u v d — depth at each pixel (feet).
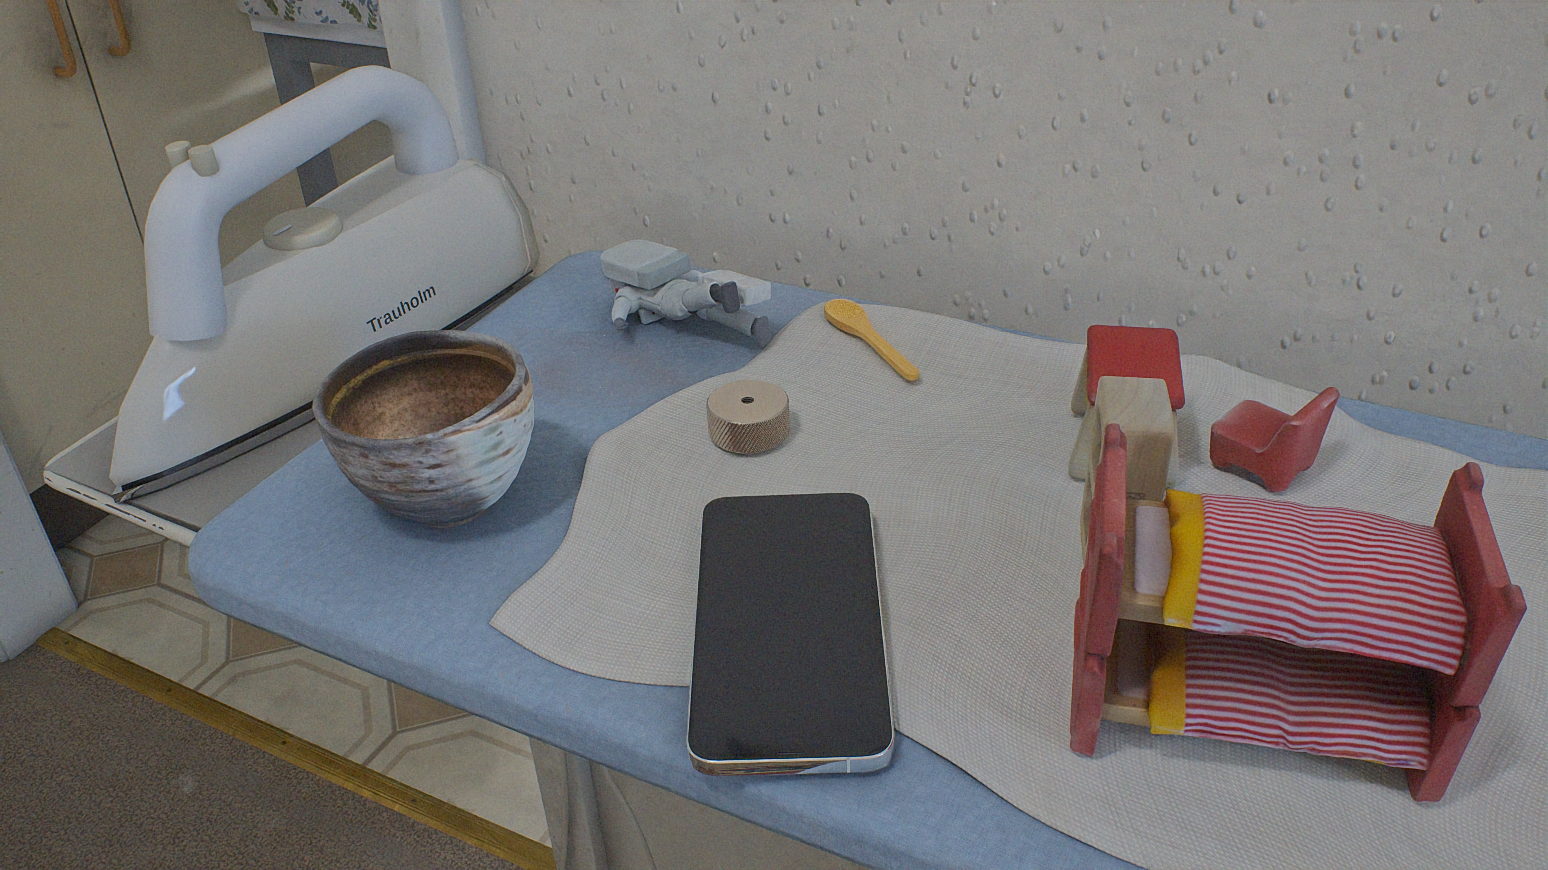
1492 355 2.035
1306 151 2.009
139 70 6.028
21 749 5.329
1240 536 1.321
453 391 1.938
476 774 5.132
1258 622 1.278
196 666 5.713
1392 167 1.960
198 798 5.079
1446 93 1.868
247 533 1.861
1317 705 1.354
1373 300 2.082
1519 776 1.386
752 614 1.612
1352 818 1.353
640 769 1.529
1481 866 1.294
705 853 3.882
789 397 2.088
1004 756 1.452
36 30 5.512
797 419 2.039
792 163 2.465
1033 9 2.094
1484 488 1.814
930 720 1.497
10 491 5.602
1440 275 2.010
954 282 2.437
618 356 2.233
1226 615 1.284
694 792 1.501
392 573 1.772
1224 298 2.202
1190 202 2.141
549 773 3.976
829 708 1.477
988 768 1.435
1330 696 1.355
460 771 5.149
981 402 2.052
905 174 2.365
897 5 2.199
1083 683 1.354
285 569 1.789
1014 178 2.268
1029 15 2.102
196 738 5.351
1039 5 2.086
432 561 1.790
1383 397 2.159
